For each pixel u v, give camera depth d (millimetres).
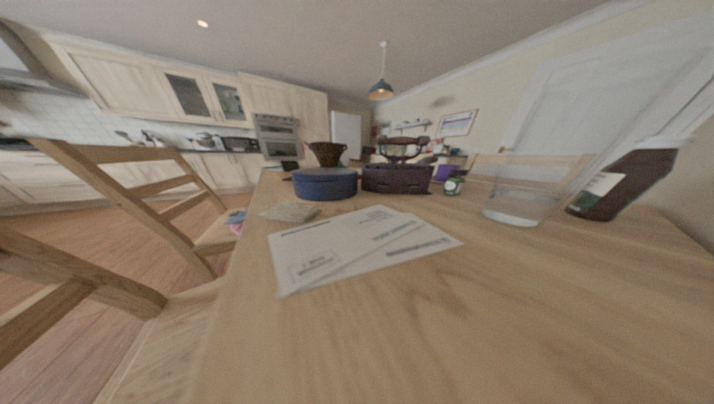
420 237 189
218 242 532
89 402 384
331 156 644
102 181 342
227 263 871
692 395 67
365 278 127
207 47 1517
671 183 438
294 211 234
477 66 1689
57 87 1317
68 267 216
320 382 69
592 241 190
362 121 3428
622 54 990
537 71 1286
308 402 63
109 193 355
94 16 1186
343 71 1912
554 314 101
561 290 119
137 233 1166
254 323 92
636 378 72
